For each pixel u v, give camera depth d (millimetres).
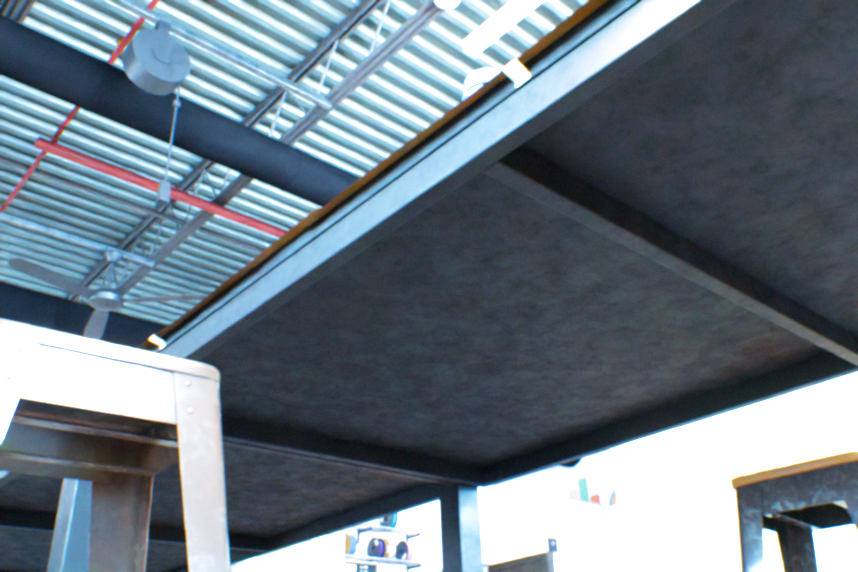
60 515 1743
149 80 3964
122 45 4403
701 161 1158
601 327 1646
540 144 1106
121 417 1215
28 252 7104
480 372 1830
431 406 2014
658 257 1290
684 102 1043
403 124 5872
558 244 1345
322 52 5090
